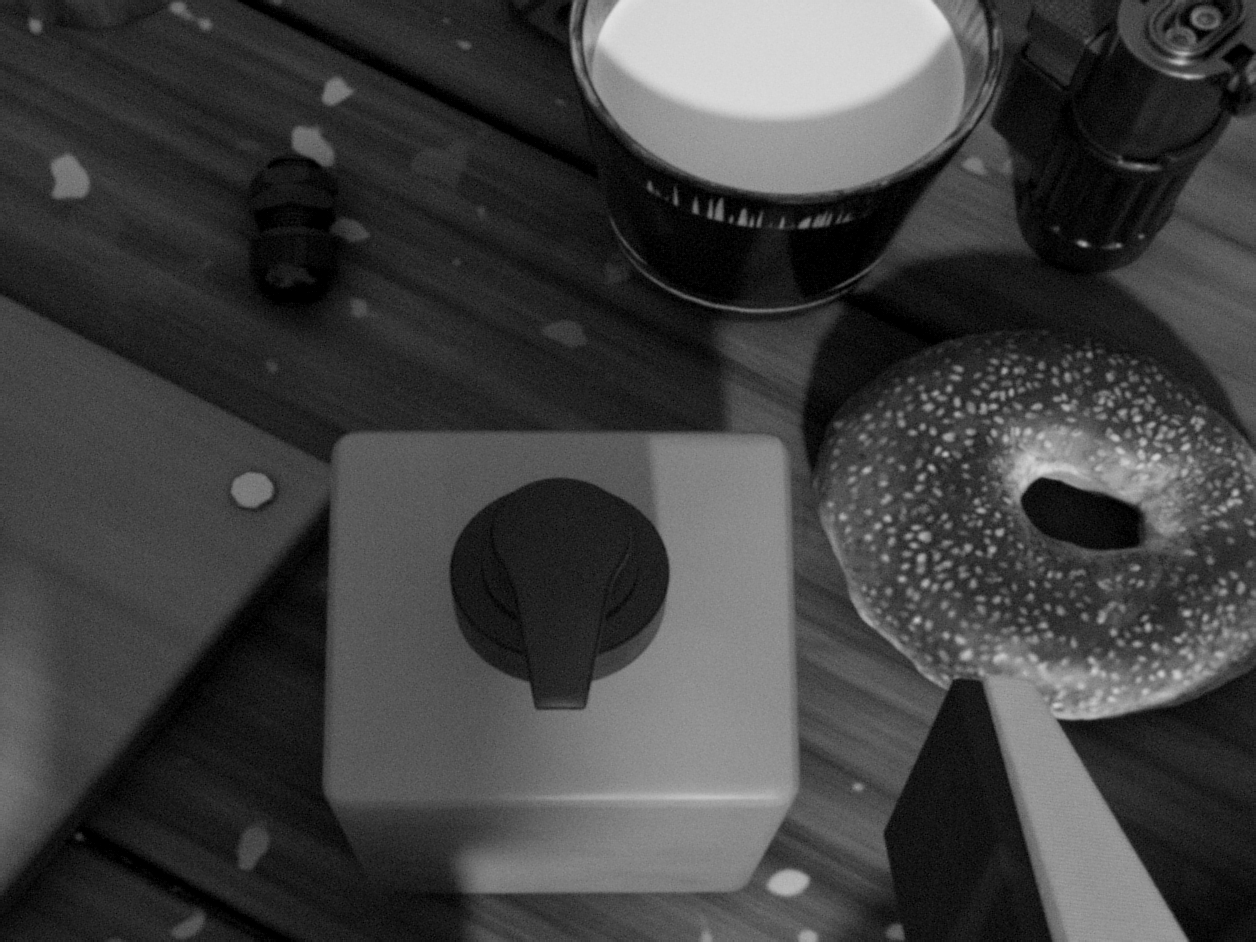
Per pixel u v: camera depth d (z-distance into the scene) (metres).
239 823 0.587
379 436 0.484
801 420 0.620
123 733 0.574
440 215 0.634
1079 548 0.598
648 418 0.619
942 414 0.590
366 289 0.628
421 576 0.472
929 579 0.578
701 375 0.623
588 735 0.464
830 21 0.561
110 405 0.598
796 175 0.550
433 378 0.621
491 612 0.441
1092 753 0.597
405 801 0.464
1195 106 0.545
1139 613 0.581
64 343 0.602
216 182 0.635
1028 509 0.615
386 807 0.465
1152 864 0.590
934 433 0.588
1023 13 0.656
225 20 0.649
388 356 0.622
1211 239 0.638
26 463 0.593
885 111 0.555
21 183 0.634
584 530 0.420
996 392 0.592
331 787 0.464
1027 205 0.625
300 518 0.591
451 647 0.466
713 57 0.558
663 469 0.481
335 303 0.626
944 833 0.179
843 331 0.628
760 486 0.482
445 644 0.467
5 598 0.583
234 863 0.584
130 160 0.636
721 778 0.465
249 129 0.640
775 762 0.466
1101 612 0.580
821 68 0.558
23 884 0.573
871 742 0.597
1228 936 0.533
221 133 0.639
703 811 0.470
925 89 0.557
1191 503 0.593
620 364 0.623
